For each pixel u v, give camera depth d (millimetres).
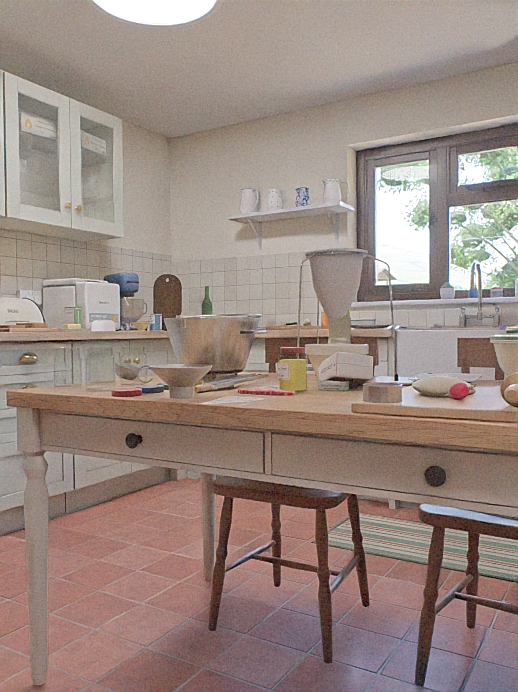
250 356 3505
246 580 2223
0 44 3017
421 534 2685
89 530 2796
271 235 4083
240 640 1789
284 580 2219
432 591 1547
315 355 1725
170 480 3719
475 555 1798
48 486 2874
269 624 1886
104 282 3520
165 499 3299
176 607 2009
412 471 1045
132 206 4186
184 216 4460
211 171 4325
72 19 2782
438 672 1614
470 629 1844
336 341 1879
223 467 1250
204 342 1846
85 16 2757
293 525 2840
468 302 3396
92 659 1694
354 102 3754
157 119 4104
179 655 1713
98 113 3468
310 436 1155
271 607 2002
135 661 1683
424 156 3707
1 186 2936
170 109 3921
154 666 1657
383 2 2661
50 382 2891
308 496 1678
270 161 4073
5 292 3330
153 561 2412
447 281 3649
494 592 2101
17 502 2729
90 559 2439
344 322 1876
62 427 1499
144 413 1308
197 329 1837
